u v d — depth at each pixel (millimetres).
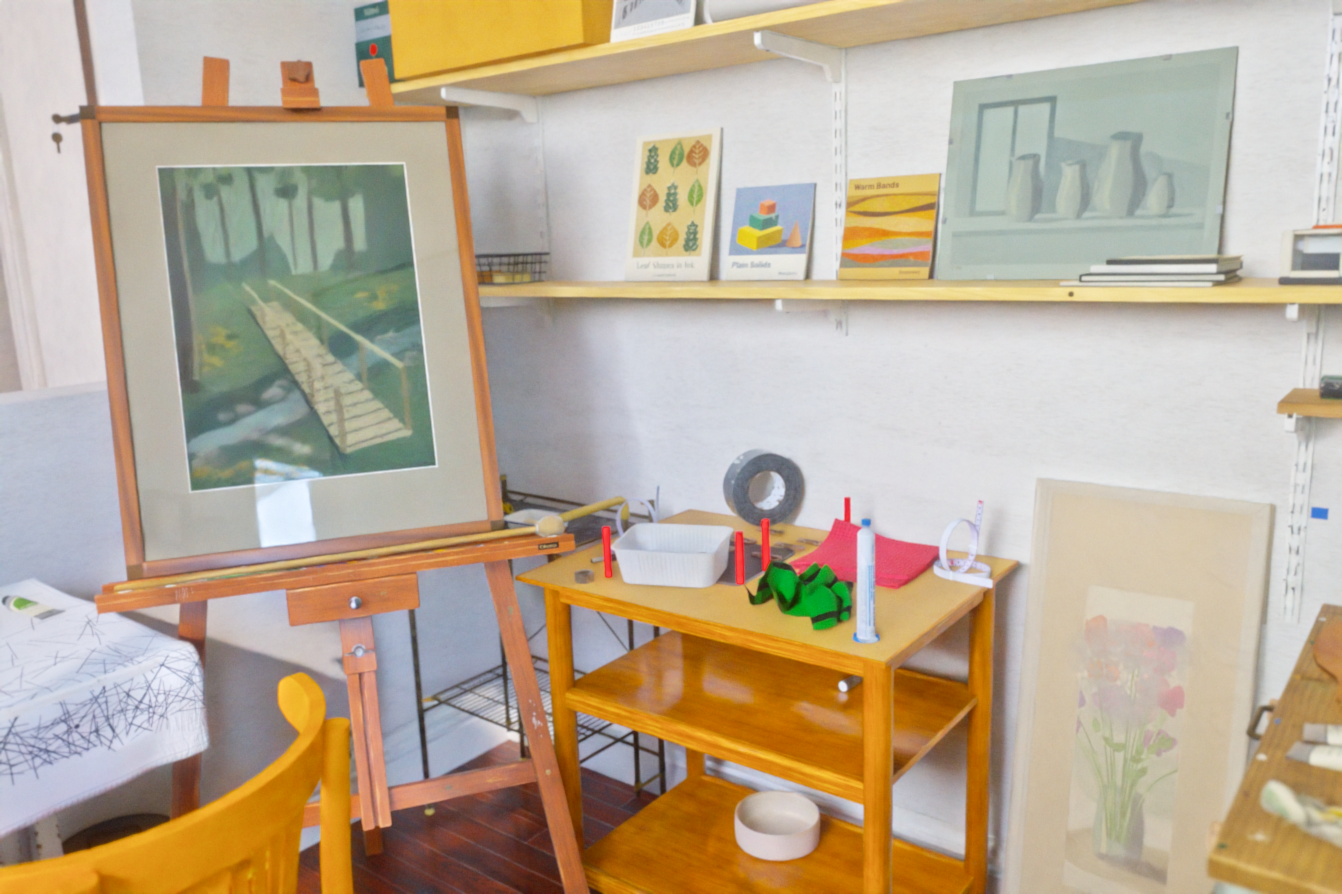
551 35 1875
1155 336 1655
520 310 2524
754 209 2046
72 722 1328
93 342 2390
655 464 2347
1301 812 861
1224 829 884
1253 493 1609
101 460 1930
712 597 1686
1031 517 1833
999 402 1831
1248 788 945
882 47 1847
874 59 1860
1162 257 1452
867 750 1472
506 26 1938
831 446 2057
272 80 2125
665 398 2295
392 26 2130
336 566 1629
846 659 1481
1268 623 1629
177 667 1427
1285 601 1597
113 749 1367
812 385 2059
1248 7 1501
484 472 1799
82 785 1343
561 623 1828
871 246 1887
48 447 1856
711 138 2086
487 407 1806
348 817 1227
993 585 1751
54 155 2343
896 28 1712
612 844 1989
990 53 1735
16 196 2502
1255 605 1595
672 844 1981
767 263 2018
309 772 1142
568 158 2344
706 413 2233
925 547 1849
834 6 1571
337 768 1202
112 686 1368
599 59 1900
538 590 2665
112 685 1369
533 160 2411
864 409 1997
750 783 2314
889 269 1862
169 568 1638
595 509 2095
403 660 2530
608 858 1945
